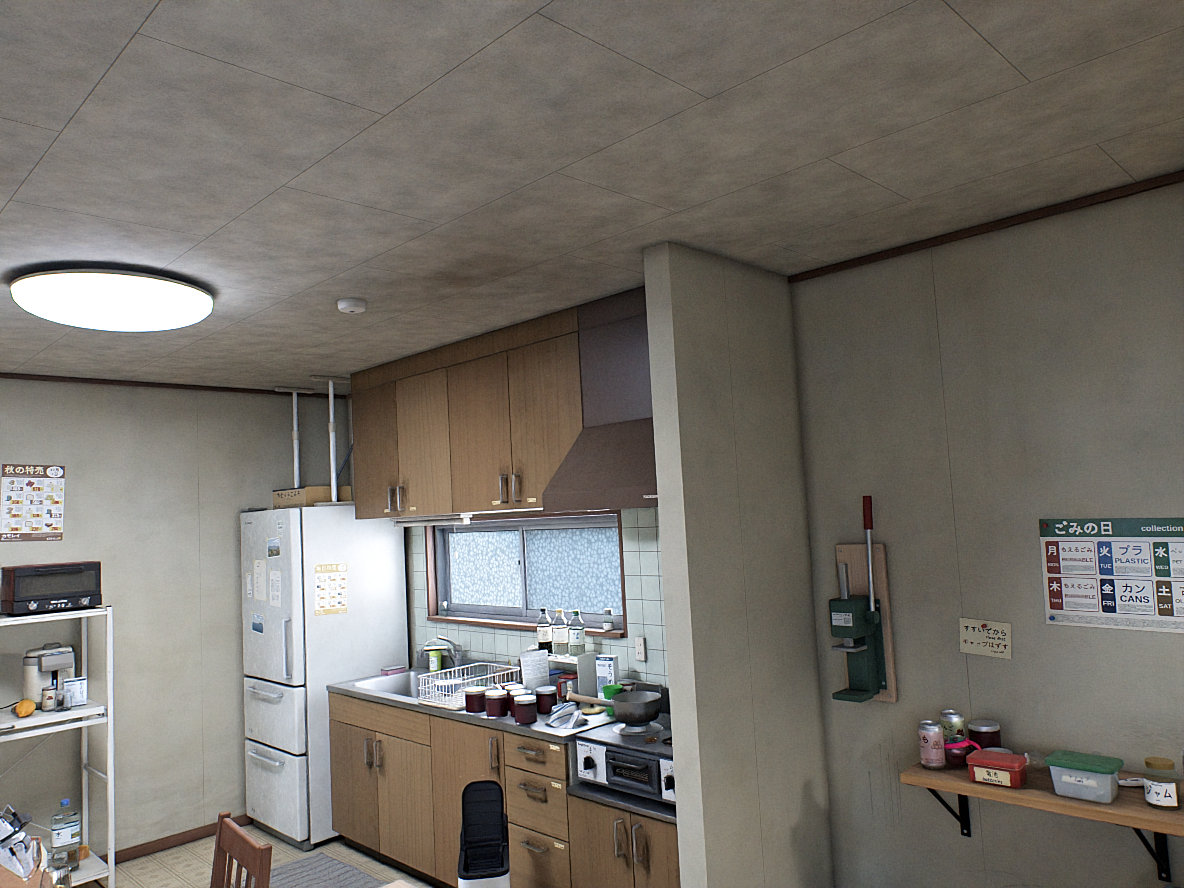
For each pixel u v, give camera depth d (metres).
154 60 1.448
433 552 4.666
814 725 2.901
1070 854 2.390
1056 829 2.416
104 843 4.142
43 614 3.683
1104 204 2.359
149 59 1.444
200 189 2.001
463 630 4.398
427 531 4.651
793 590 2.887
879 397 2.816
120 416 4.370
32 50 1.399
